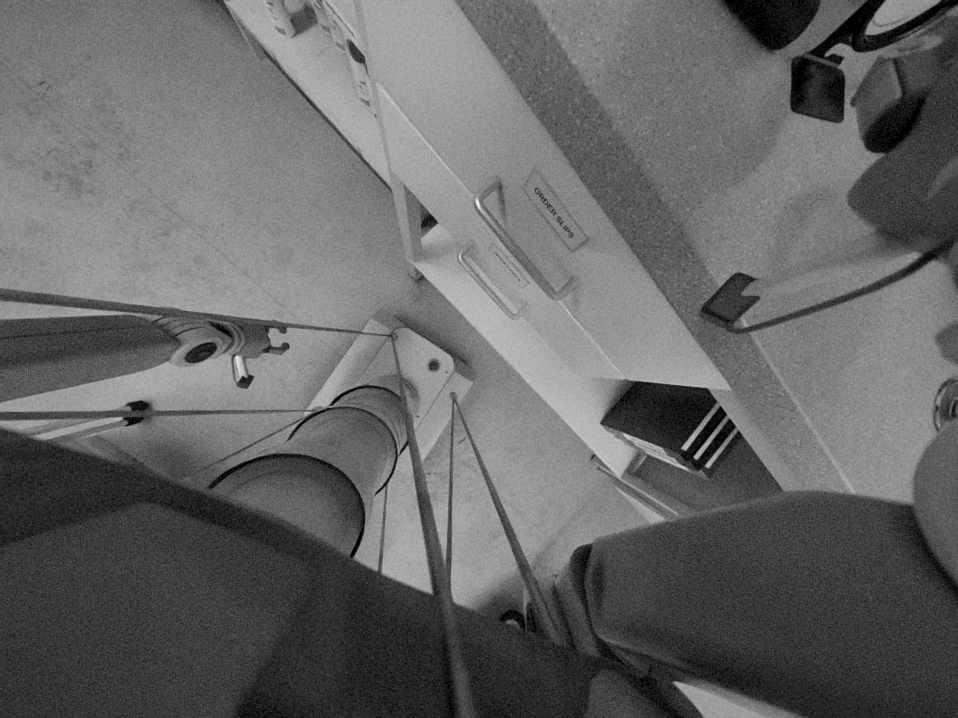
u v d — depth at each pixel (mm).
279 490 167
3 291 106
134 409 770
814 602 67
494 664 72
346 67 772
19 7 696
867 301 199
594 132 147
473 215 308
